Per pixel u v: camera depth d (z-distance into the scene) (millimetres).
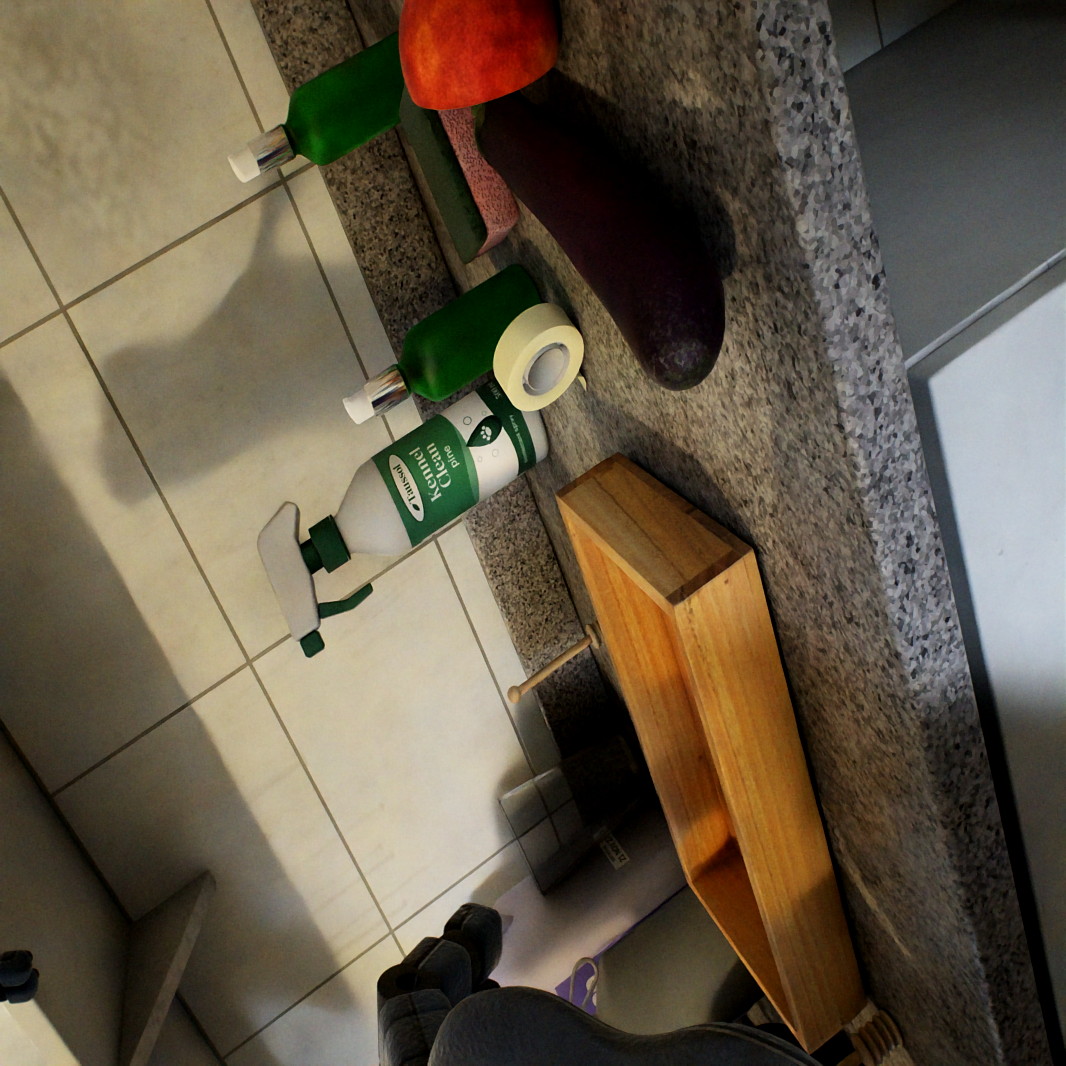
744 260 357
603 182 383
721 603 457
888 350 337
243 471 819
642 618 617
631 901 851
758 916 662
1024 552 412
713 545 470
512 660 950
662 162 383
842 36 918
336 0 738
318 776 907
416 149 610
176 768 858
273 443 822
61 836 818
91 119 721
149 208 748
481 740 959
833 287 323
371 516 709
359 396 598
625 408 550
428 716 933
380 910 964
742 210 343
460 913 272
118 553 799
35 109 708
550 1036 179
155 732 844
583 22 394
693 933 764
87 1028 711
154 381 778
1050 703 440
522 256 608
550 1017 183
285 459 829
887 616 372
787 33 296
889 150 641
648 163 395
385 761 928
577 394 626
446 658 925
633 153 403
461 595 915
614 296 365
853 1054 574
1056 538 417
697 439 472
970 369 379
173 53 730
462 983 249
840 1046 717
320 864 929
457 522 897
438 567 901
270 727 880
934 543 365
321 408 829
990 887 421
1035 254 413
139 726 838
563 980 836
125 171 737
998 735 436
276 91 760
